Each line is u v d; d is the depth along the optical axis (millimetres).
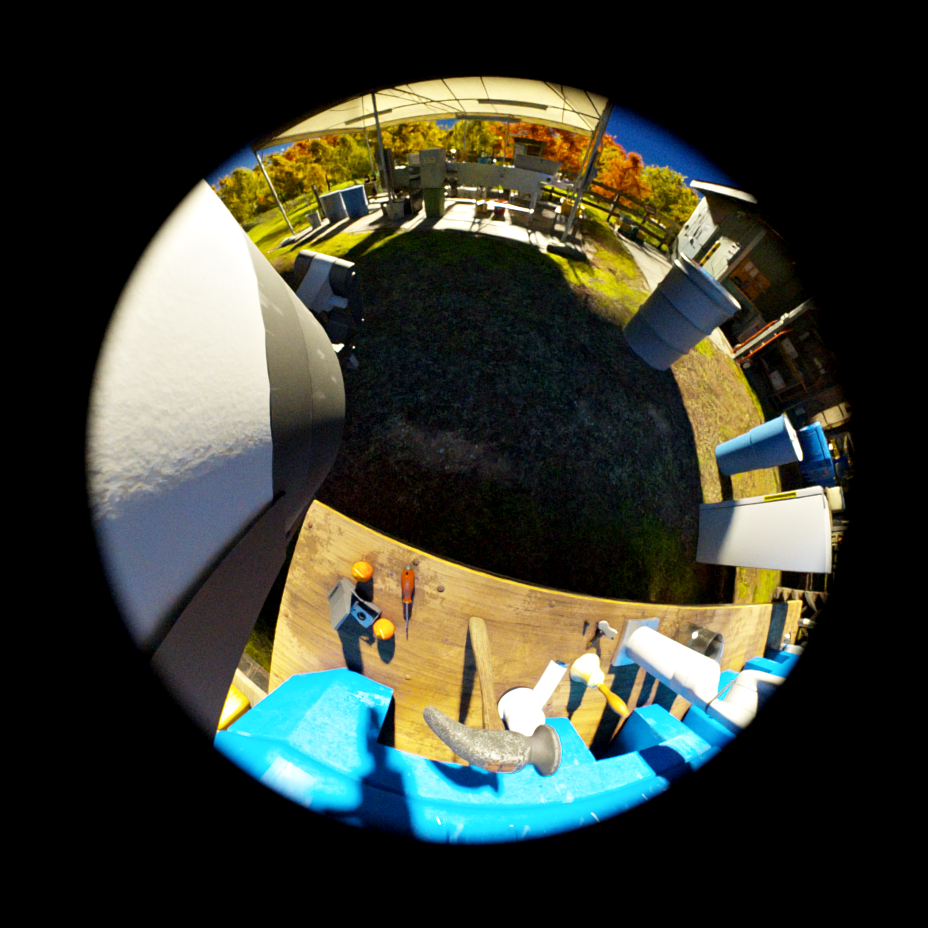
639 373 1296
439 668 292
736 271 1309
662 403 1228
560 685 281
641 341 1258
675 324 926
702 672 118
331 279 53
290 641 272
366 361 1163
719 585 819
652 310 1038
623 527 933
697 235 1829
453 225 2049
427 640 311
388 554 357
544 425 1091
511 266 1605
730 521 708
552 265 1699
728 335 2141
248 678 216
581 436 1092
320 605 311
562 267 1715
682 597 813
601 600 348
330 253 1746
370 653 291
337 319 91
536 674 292
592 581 863
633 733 173
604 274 1827
